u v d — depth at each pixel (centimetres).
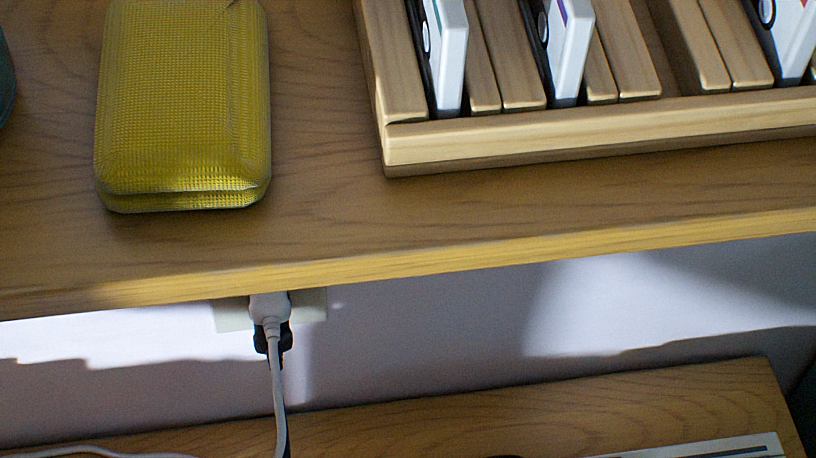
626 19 48.7
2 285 43.2
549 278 87.2
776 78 47.9
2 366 84.6
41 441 94.7
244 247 44.7
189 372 89.7
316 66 50.3
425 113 45.3
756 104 47.0
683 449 89.4
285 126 48.3
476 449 94.8
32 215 45.1
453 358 94.8
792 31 46.1
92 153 47.0
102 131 44.7
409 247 45.2
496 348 94.6
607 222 46.3
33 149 47.0
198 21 47.7
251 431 94.7
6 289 43.2
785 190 47.7
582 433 96.1
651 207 46.8
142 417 94.2
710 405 98.2
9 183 45.9
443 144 45.7
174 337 85.2
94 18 51.3
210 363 89.1
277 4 52.4
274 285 45.4
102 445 93.4
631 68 47.1
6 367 84.8
